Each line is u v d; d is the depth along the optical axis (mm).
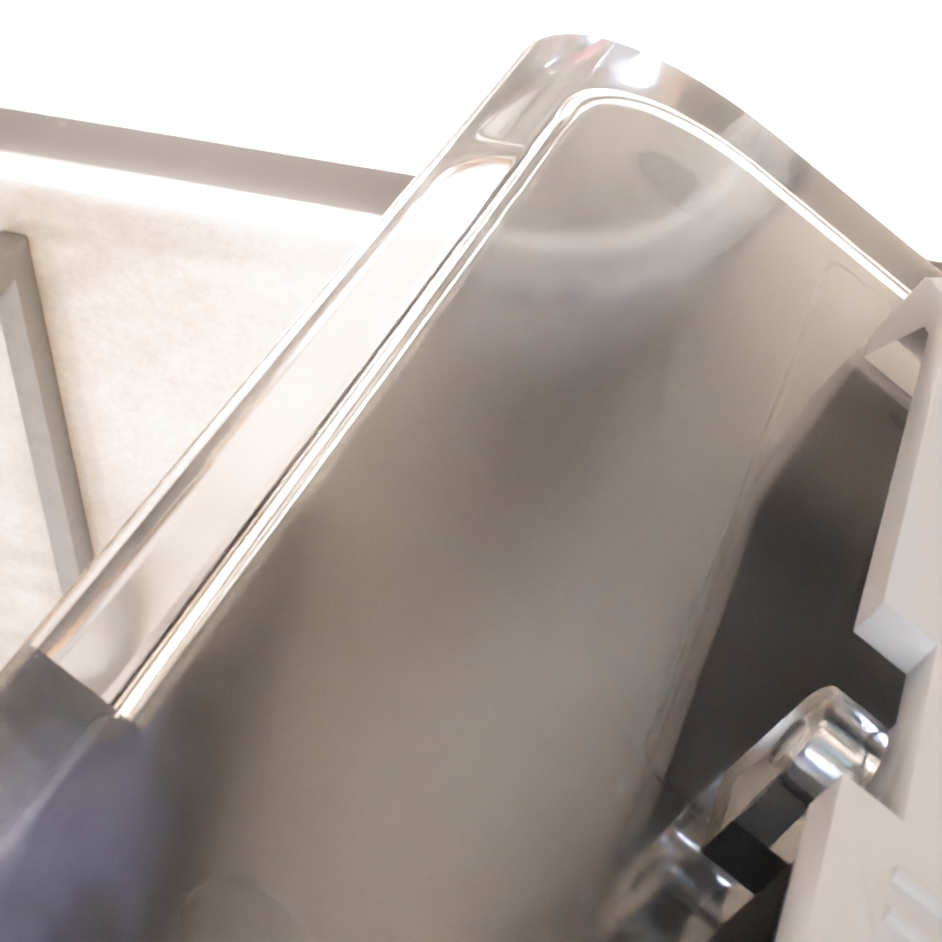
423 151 588
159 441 1983
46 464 2015
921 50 517
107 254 1863
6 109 688
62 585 2116
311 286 1802
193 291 1854
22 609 2209
